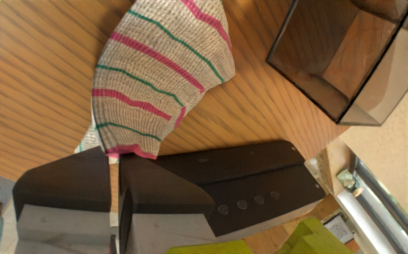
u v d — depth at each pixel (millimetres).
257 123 206
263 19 133
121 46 88
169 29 91
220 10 96
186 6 86
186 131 178
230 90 165
